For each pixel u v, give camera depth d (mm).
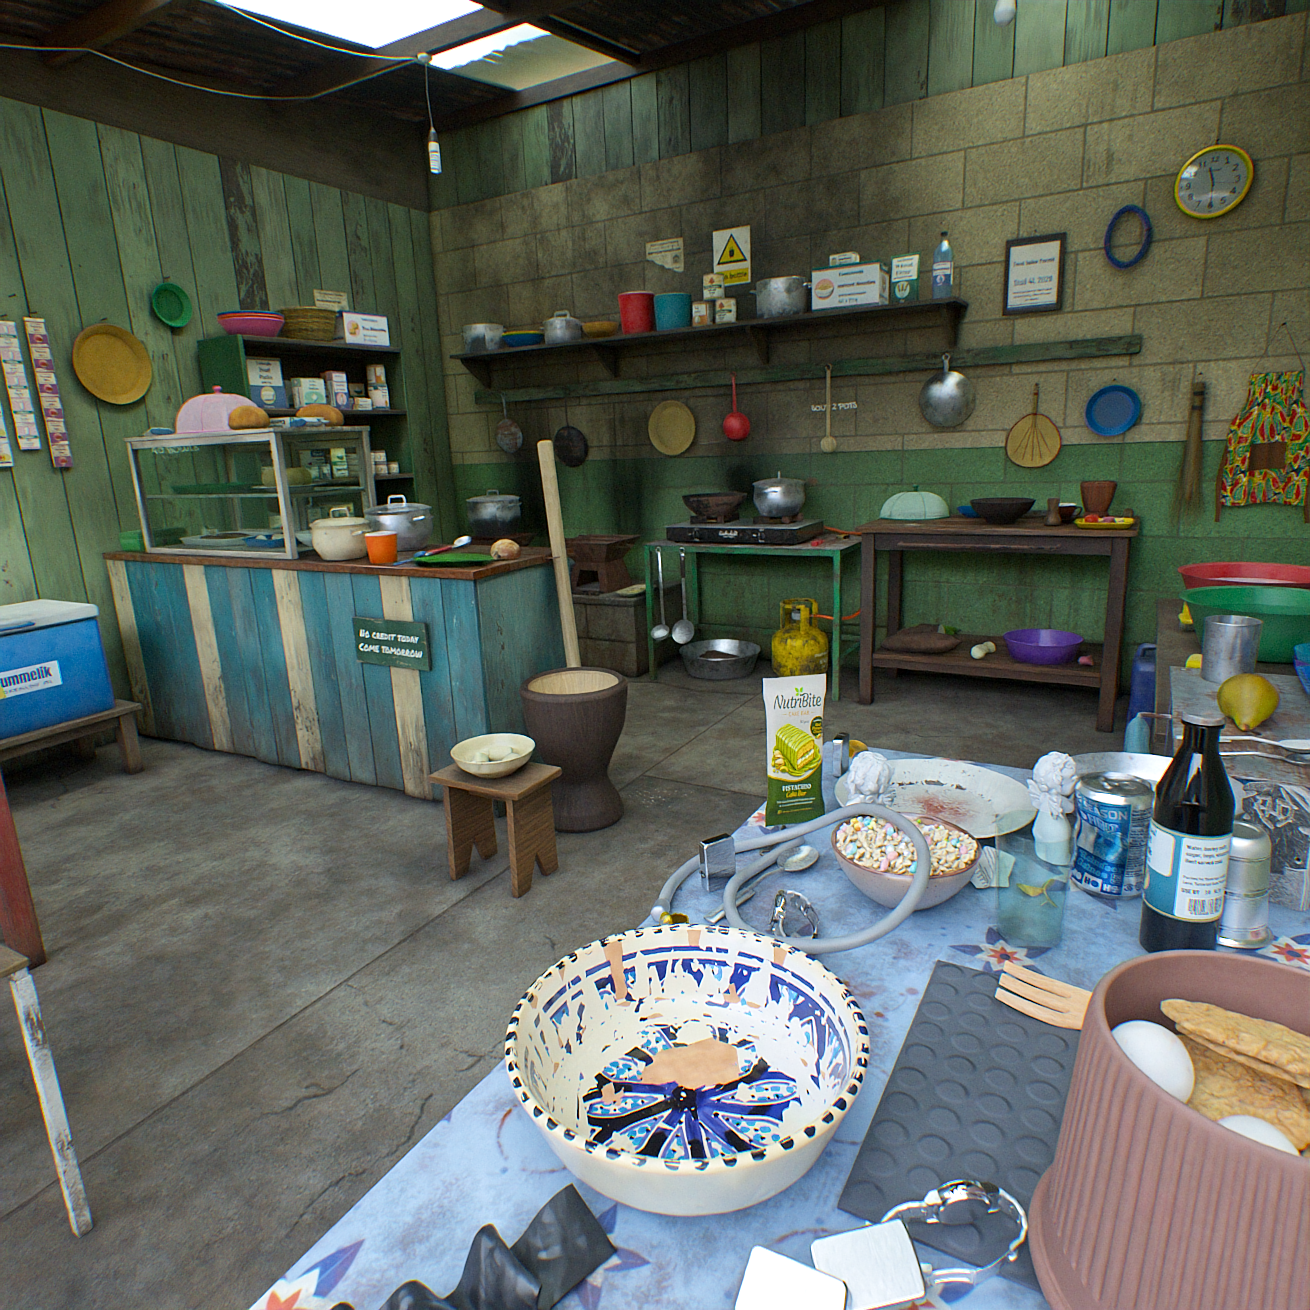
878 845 841
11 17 3187
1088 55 3432
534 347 4680
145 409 3815
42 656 3116
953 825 898
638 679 4449
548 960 2072
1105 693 3363
